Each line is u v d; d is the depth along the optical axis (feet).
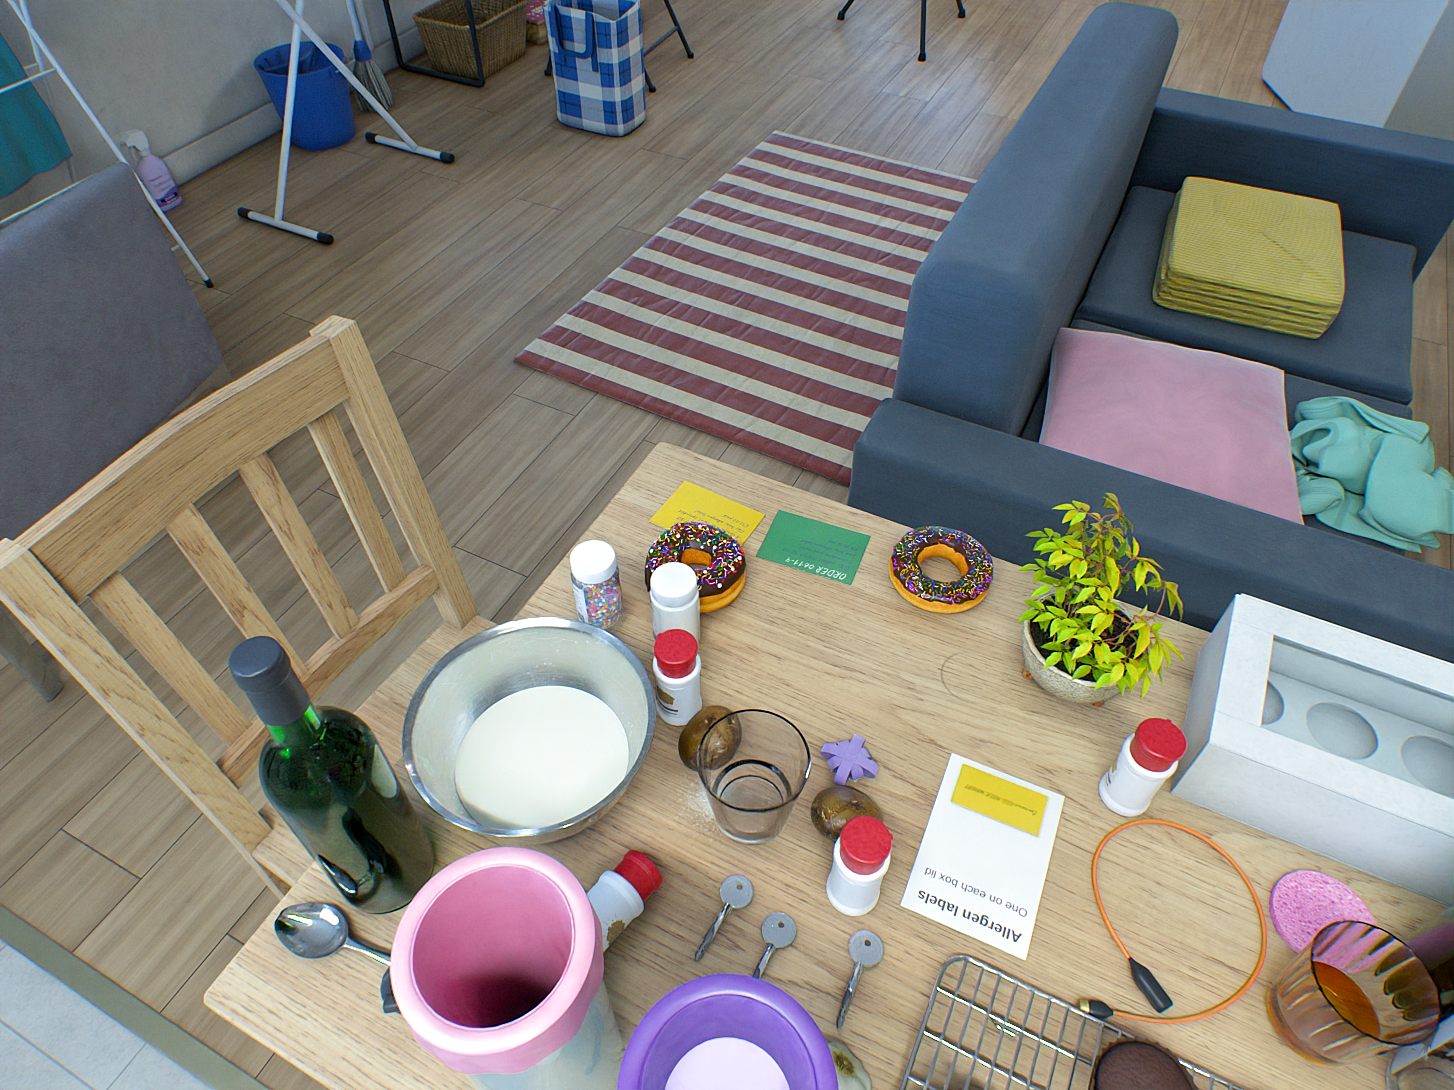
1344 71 10.286
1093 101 5.351
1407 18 9.343
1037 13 13.434
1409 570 3.920
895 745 2.771
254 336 8.226
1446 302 8.626
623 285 8.714
